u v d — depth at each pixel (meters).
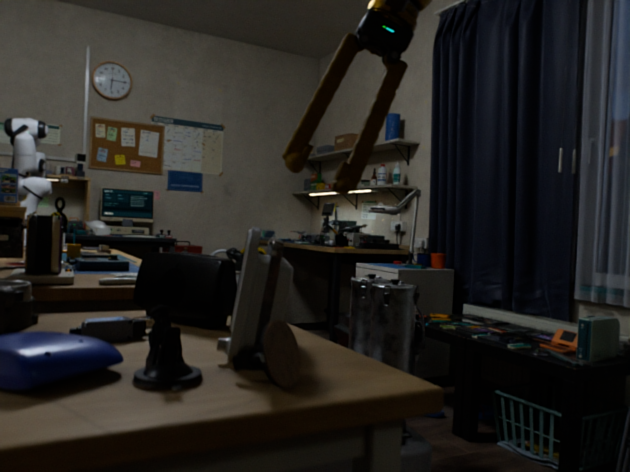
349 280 4.595
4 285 0.815
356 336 1.985
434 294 3.118
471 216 3.261
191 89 4.627
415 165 3.860
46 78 4.089
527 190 2.859
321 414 0.503
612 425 2.171
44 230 1.002
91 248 2.521
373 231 4.301
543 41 2.825
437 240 3.517
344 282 4.666
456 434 2.425
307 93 5.169
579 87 2.810
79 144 4.222
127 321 0.726
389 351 1.786
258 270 0.638
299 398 0.517
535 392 2.657
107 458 0.412
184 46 4.581
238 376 0.582
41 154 3.450
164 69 4.509
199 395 0.512
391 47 0.714
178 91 4.574
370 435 0.575
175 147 4.583
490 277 3.089
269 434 0.478
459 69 3.241
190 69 4.615
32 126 3.037
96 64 4.254
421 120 3.816
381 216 4.211
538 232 2.866
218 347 0.631
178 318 0.859
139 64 4.411
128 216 4.254
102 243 3.724
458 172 3.265
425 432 2.448
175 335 0.544
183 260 0.867
